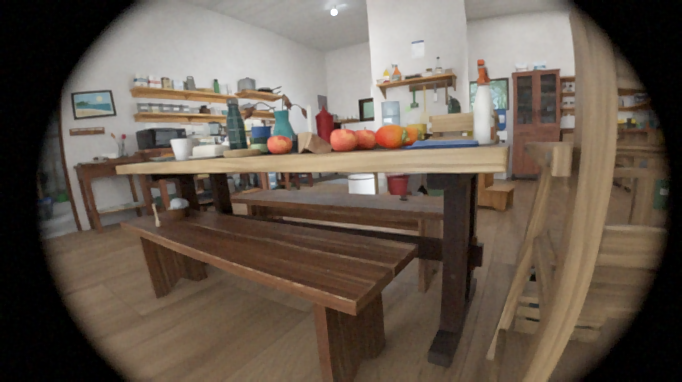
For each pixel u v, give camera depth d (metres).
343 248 0.731
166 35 3.025
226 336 0.942
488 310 1.021
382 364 0.788
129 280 1.395
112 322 0.988
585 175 0.221
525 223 2.070
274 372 0.767
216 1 3.252
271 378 0.743
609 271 0.343
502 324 0.687
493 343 0.728
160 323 1.010
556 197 2.899
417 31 2.776
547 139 3.863
